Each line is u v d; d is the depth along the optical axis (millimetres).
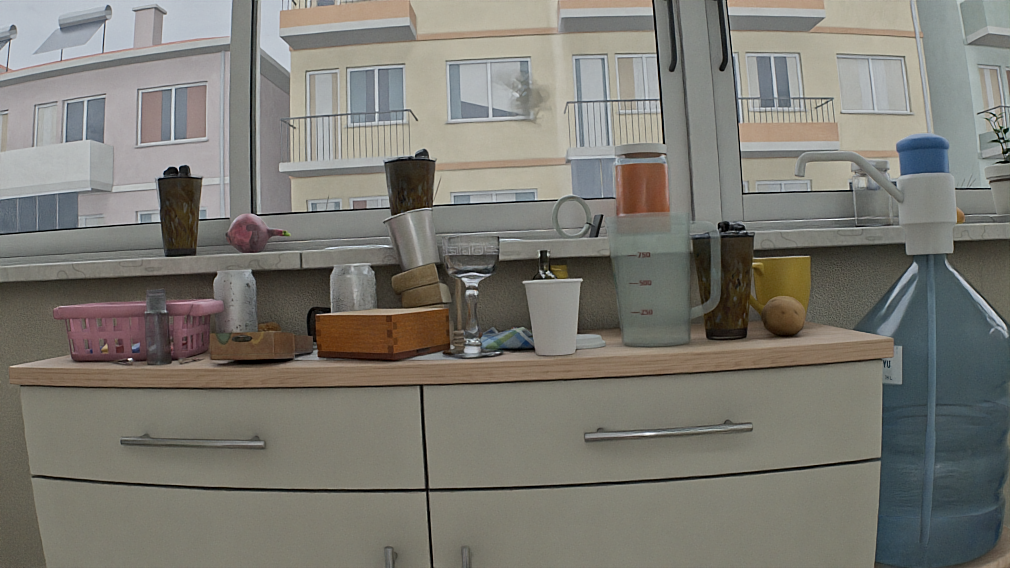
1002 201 1275
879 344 915
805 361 917
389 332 956
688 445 930
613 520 930
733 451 928
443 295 1170
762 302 1134
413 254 1161
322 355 1010
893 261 1316
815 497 925
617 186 1289
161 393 945
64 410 949
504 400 935
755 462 927
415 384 929
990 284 1311
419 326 1003
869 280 1317
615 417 932
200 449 943
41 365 963
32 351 1352
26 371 941
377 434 938
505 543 933
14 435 1351
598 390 933
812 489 925
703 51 1400
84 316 1003
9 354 1353
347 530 938
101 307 1002
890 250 1317
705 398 930
